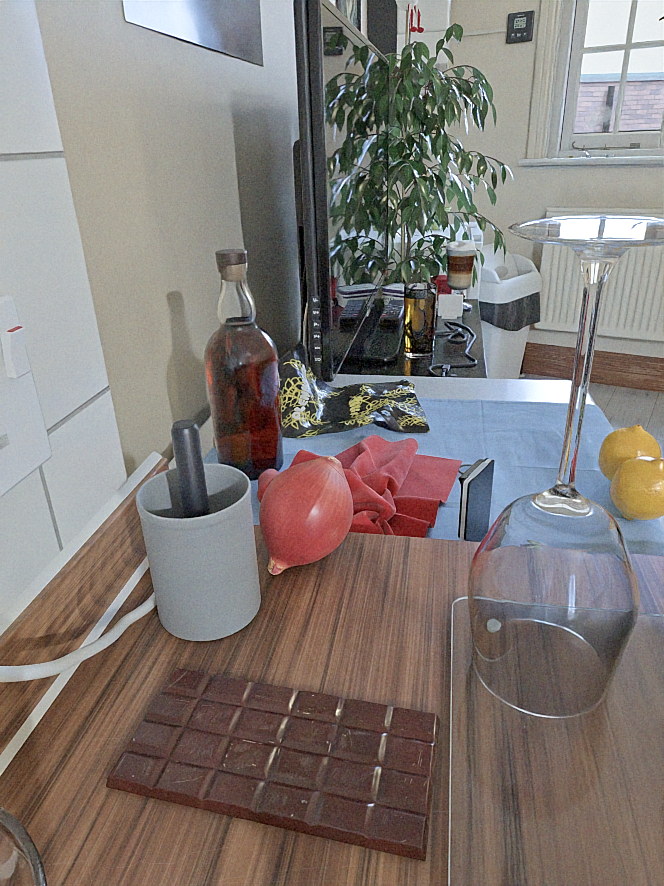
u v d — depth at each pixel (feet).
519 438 2.694
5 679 0.931
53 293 1.240
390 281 6.288
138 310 2.752
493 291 9.493
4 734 1.107
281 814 0.976
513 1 9.301
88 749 1.122
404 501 2.184
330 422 2.906
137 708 1.199
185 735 1.113
